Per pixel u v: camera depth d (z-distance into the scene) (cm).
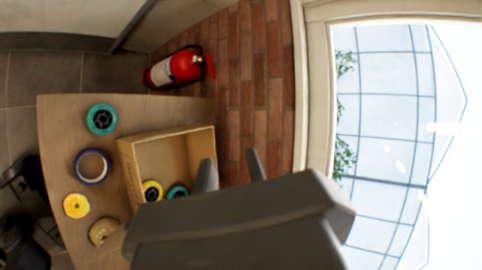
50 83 74.8
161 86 89.0
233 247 5.7
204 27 79.8
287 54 54.7
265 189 7.5
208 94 83.1
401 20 31.4
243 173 73.7
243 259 5.2
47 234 64.9
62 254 81.3
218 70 77.1
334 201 6.0
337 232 6.8
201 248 6.0
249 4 61.3
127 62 110.9
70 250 34.1
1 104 52.3
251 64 65.2
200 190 10.4
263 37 59.8
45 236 64.4
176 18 76.7
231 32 69.1
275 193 7.1
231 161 77.9
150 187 52.4
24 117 65.1
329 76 50.6
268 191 7.4
